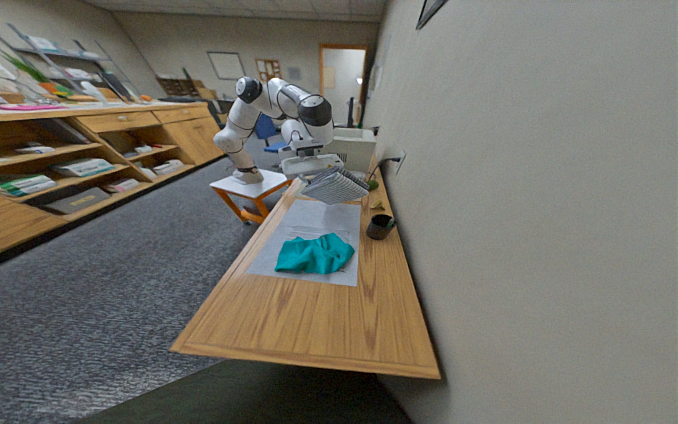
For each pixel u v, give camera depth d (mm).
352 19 2785
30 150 1101
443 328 311
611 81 145
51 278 975
